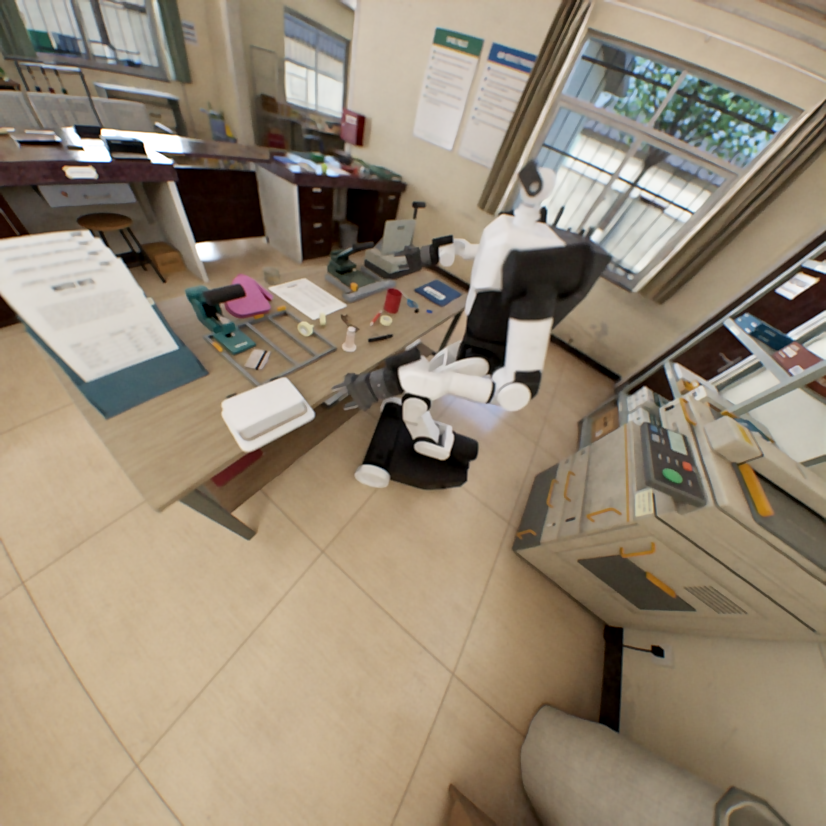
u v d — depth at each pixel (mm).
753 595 683
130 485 1073
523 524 1407
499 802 799
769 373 1376
